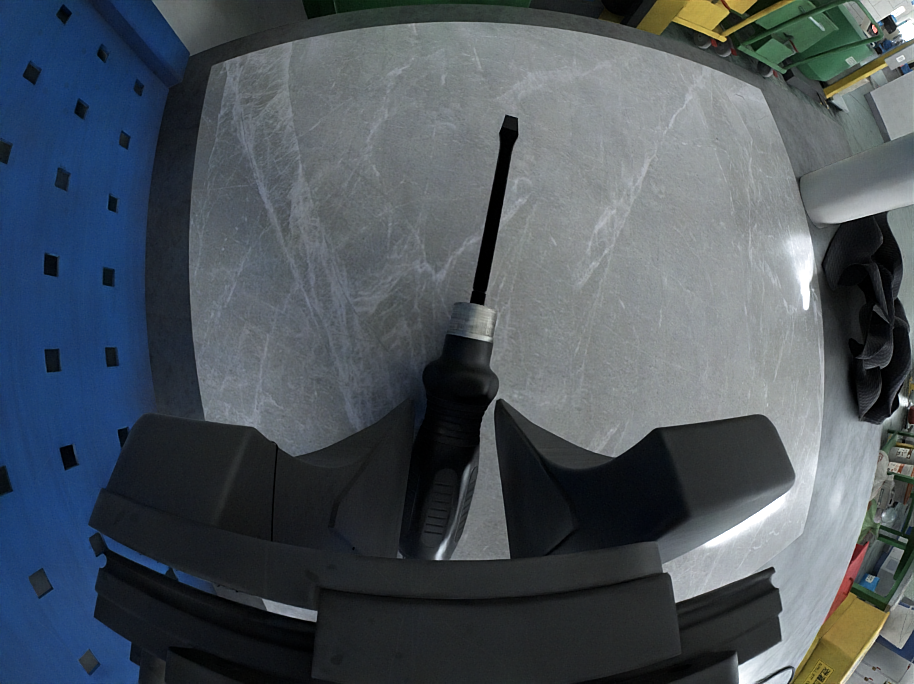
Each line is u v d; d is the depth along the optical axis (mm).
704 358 171
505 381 160
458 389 130
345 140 154
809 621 205
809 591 199
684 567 171
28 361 66
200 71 148
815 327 184
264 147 151
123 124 112
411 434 137
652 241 168
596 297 165
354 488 65
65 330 88
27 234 64
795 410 181
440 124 159
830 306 191
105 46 78
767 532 180
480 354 136
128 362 129
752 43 951
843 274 183
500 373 160
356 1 212
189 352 150
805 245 184
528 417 161
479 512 159
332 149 154
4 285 54
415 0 223
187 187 149
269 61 150
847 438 197
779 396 178
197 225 147
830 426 192
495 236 143
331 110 154
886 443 1233
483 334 137
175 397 149
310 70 152
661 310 168
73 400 88
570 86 165
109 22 72
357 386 154
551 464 69
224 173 149
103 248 112
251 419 150
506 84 162
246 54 149
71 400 87
